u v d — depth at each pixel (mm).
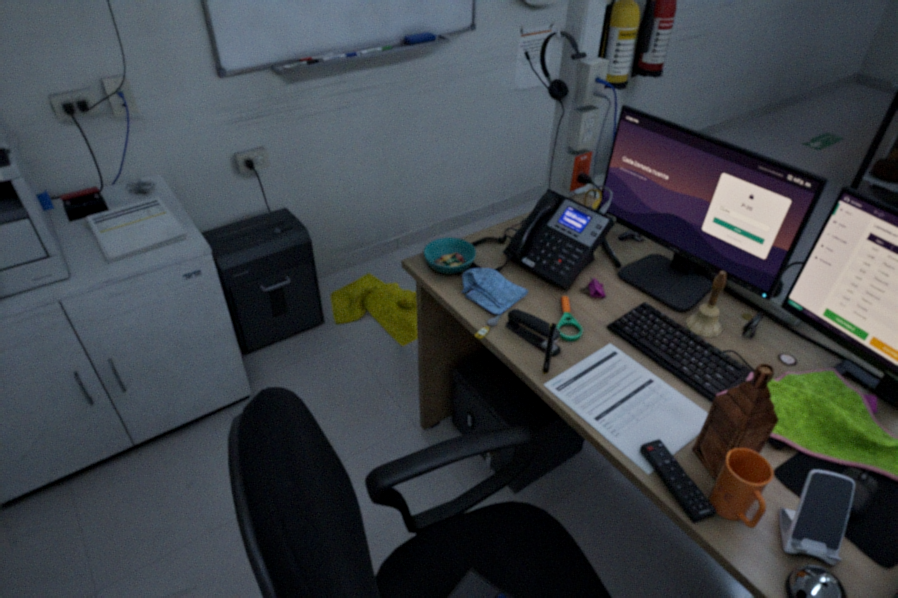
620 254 1655
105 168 1992
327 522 690
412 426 2103
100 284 1591
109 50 1823
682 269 1563
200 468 1955
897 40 4657
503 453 1834
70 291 1556
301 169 2421
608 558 1736
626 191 1535
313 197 2524
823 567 965
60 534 1769
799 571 923
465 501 1334
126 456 1987
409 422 2116
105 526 1791
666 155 1413
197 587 1654
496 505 1336
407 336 2462
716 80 3813
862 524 1022
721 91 3914
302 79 2224
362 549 908
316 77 2252
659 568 1715
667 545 1770
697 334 1397
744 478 1037
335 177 2535
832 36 4387
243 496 605
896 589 939
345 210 2656
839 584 898
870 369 1318
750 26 3717
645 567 1717
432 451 1189
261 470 607
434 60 2514
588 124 1724
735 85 3974
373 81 2400
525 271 1586
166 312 1750
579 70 1641
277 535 560
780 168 1225
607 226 1500
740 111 4189
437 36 2441
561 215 1560
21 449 1712
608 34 2872
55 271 1562
